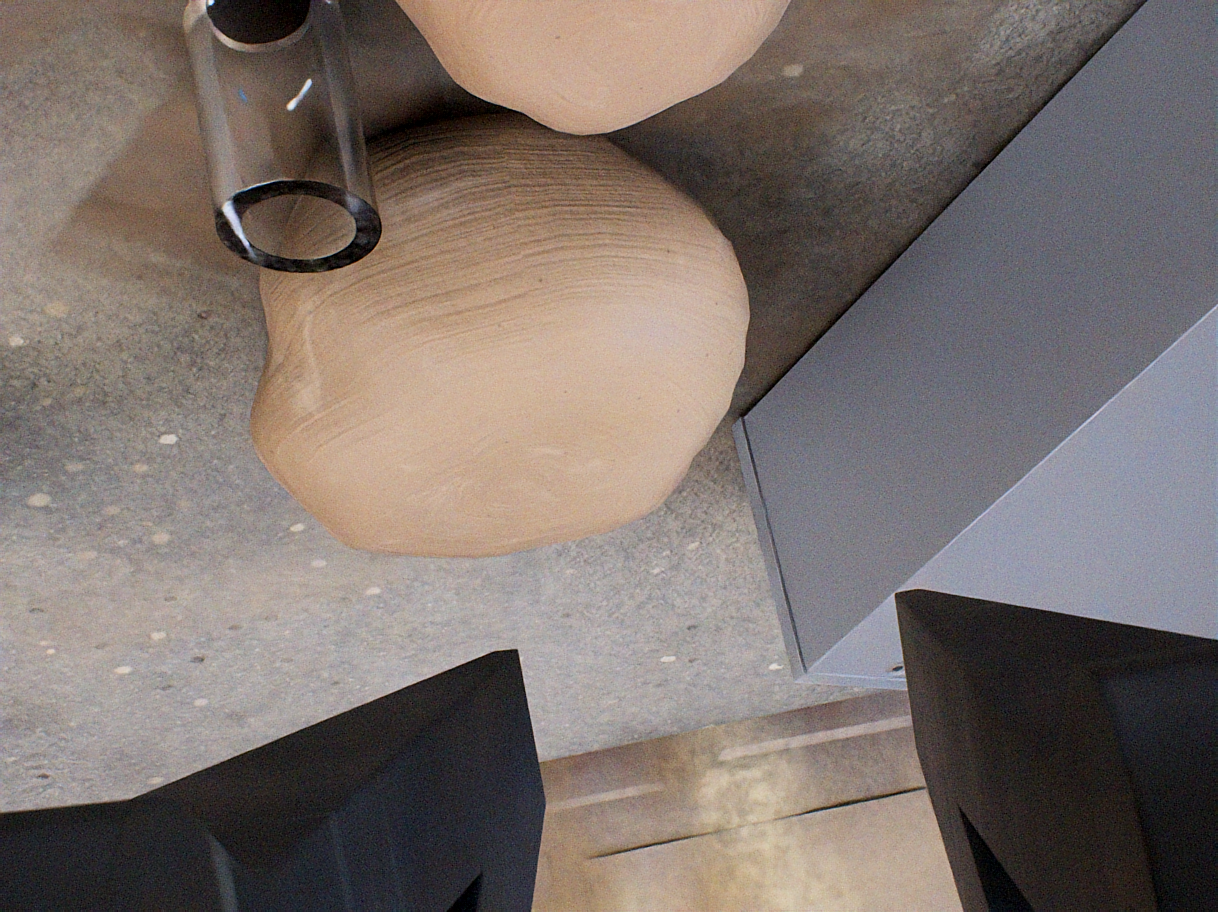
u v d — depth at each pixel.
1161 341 0.627
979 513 0.673
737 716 0.913
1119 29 0.653
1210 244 0.617
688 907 0.918
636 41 0.537
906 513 0.696
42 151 0.619
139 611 0.789
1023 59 0.656
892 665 0.730
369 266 0.609
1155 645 0.159
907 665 0.189
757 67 0.639
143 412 0.709
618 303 0.606
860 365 0.716
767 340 0.733
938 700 0.175
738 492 0.795
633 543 0.808
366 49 0.611
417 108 0.629
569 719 0.893
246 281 0.672
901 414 0.701
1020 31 0.647
